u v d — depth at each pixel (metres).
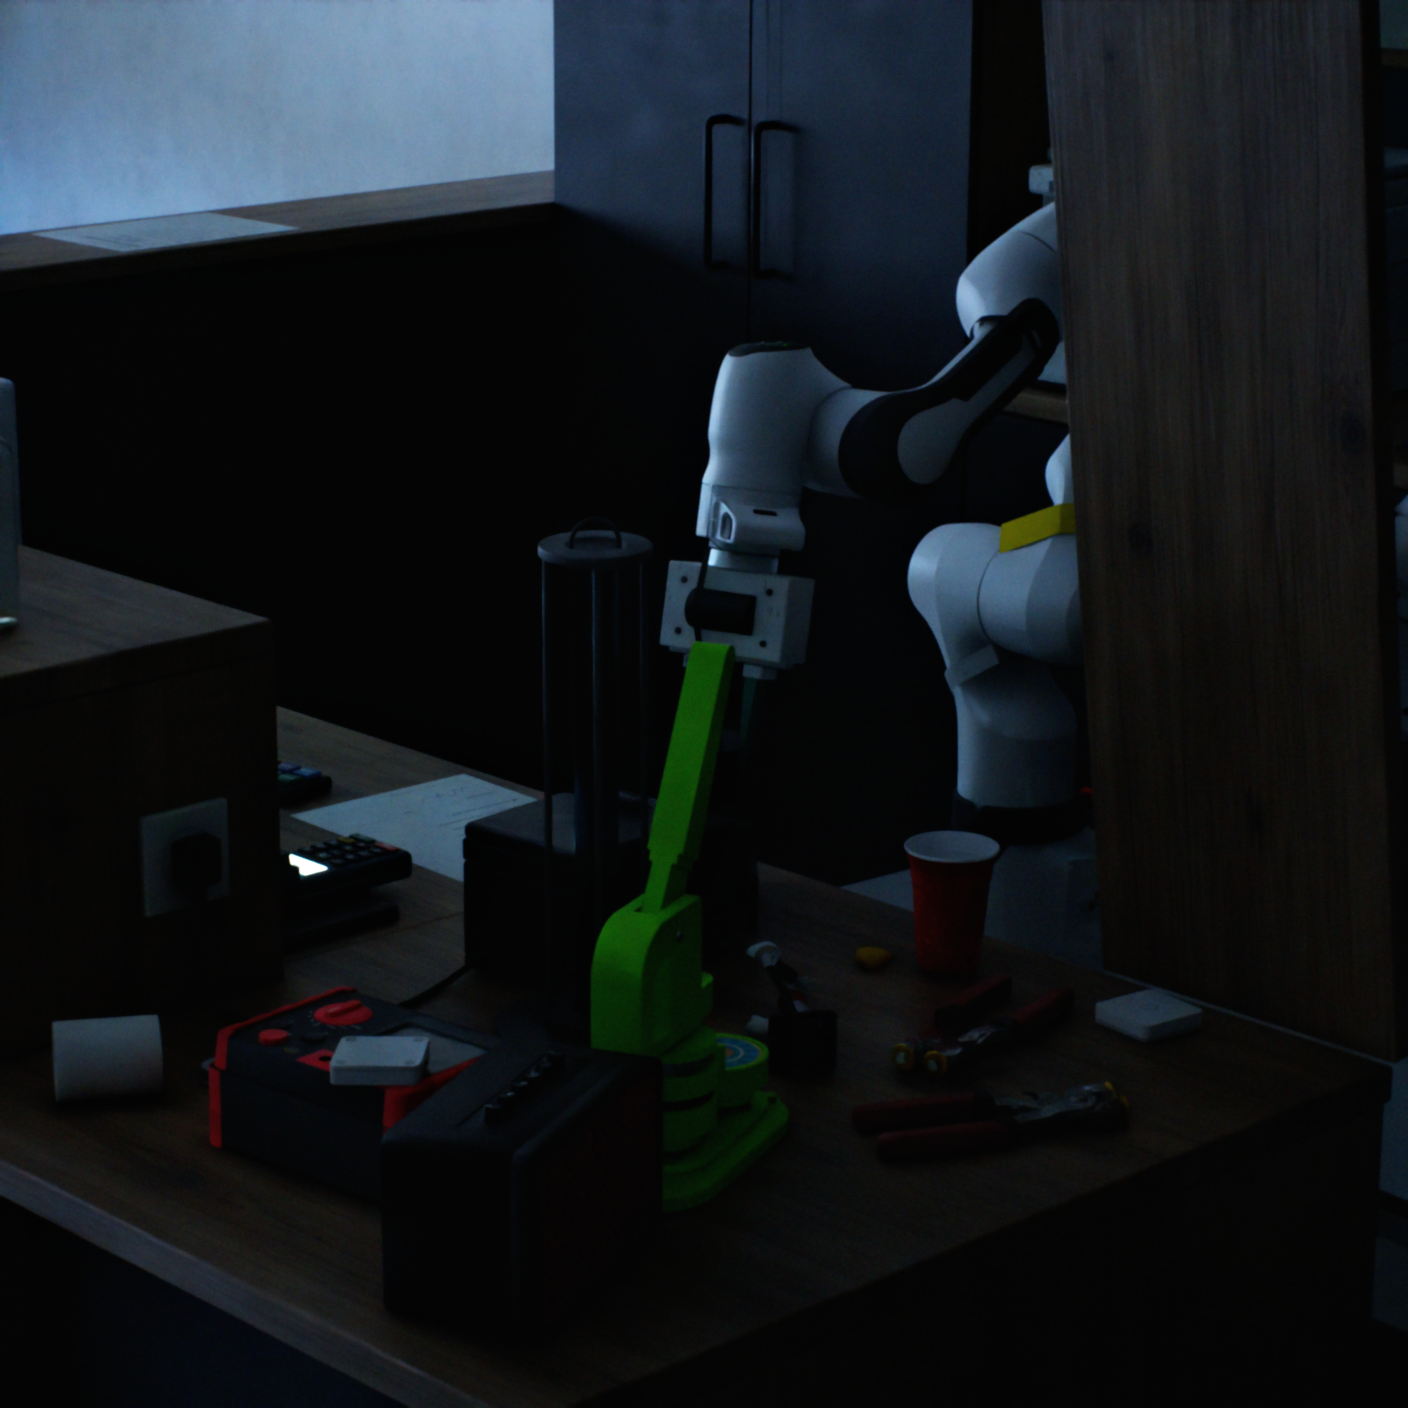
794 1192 2.668
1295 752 2.884
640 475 5.303
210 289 4.943
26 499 4.808
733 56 5.010
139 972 2.988
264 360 5.029
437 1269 2.433
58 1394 2.981
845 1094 2.850
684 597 3.282
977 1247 2.593
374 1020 2.753
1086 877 3.509
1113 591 2.970
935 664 4.948
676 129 5.117
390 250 5.142
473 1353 2.412
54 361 4.795
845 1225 2.612
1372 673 2.802
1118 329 2.876
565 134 5.283
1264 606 2.859
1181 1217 2.755
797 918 3.248
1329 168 2.677
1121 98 2.798
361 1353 2.429
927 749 4.988
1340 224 2.687
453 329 5.250
